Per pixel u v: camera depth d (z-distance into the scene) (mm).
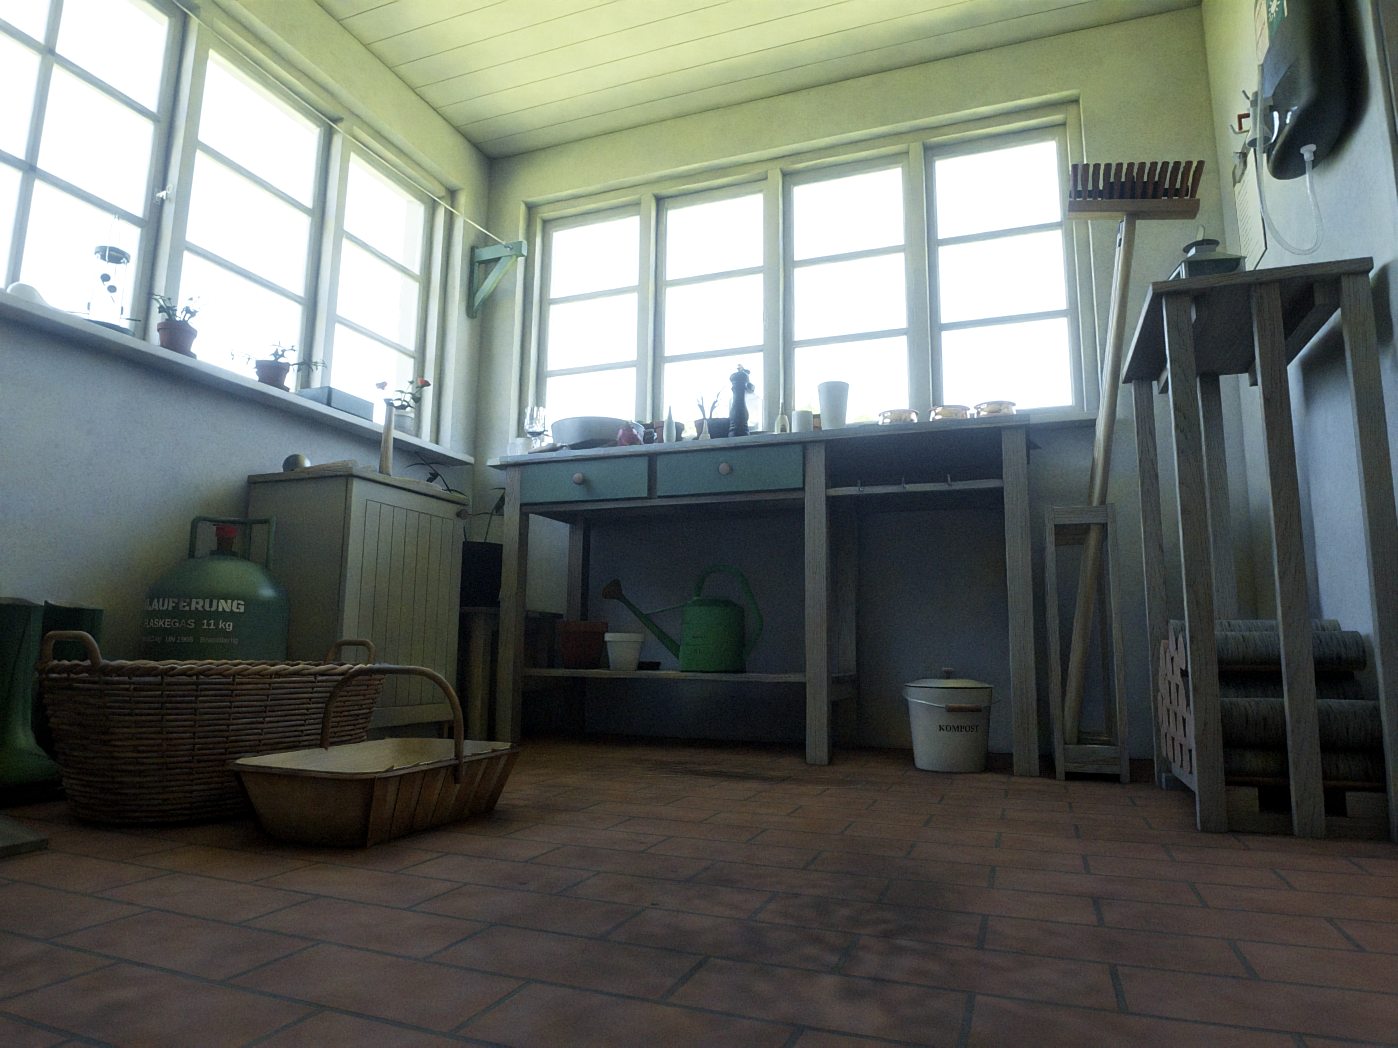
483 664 2548
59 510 1804
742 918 890
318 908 896
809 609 2190
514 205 3317
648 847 1209
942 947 804
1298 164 1567
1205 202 2421
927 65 2784
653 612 2586
